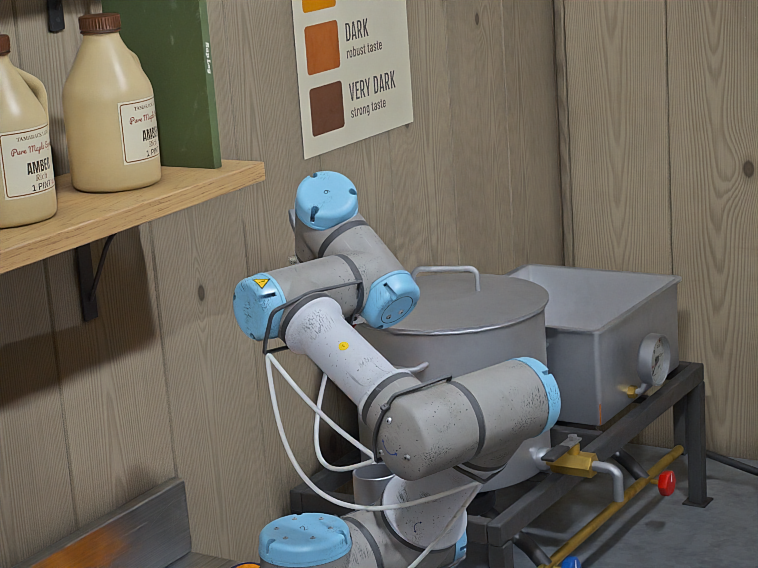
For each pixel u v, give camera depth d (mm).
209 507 2257
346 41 2447
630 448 3110
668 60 2919
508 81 2887
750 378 2990
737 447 3037
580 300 2851
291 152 2354
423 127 2657
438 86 2686
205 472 2243
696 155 2936
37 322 1948
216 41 2191
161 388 2151
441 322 2263
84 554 2016
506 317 2272
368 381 1549
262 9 2270
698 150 2932
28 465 1954
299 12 2341
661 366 2605
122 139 1819
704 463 2828
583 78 3009
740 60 2853
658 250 3019
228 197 2239
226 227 2240
